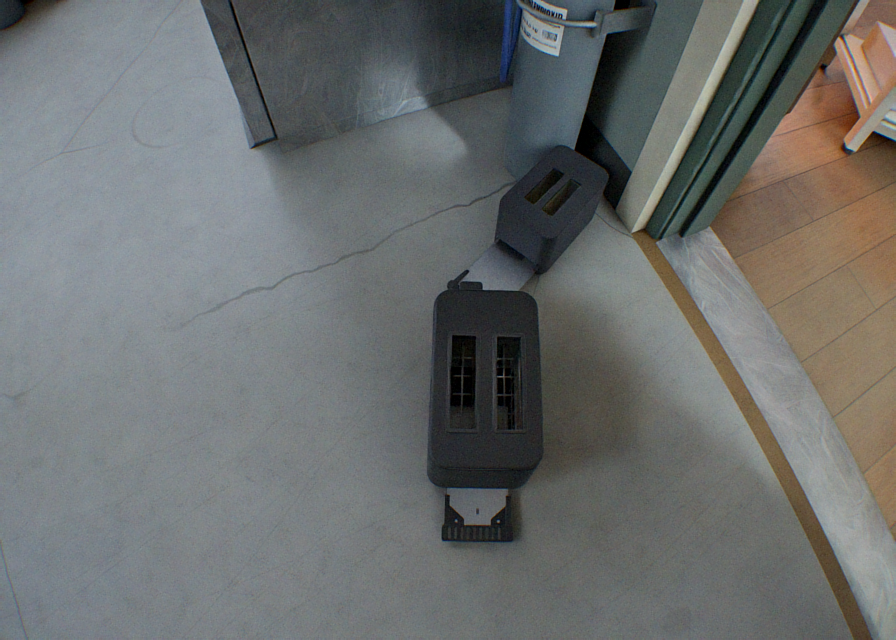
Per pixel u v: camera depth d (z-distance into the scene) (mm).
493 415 640
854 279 952
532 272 909
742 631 657
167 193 1025
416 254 956
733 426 812
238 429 803
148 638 641
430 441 627
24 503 719
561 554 724
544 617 682
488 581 707
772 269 957
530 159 959
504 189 1028
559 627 674
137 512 732
